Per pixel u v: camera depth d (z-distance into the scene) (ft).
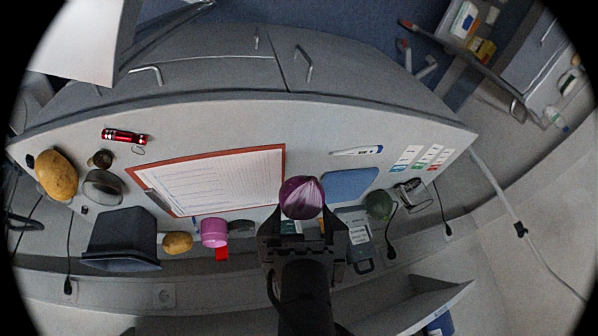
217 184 1.193
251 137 0.953
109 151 0.697
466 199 3.467
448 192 3.719
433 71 3.701
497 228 2.714
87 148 0.613
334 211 2.068
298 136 1.031
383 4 2.306
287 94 0.852
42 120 0.458
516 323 1.892
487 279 2.589
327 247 0.689
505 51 1.900
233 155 1.010
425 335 1.515
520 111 2.012
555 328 1.060
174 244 1.548
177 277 1.612
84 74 0.346
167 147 0.833
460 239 2.748
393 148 1.332
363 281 2.045
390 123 1.089
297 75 1.105
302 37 1.881
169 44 1.212
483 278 2.587
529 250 1.990
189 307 1.484
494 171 2.757
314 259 0.695
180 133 0.793
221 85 0.871
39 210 1.340
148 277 1.508
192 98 0.703
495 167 2.726
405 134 1.213
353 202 2.046
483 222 2.912
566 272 1.194
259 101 0.784
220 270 1.956
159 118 0.683
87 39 0.264
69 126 0.471
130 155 0.778
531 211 2.012
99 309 1.095
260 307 1.672
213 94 0.744
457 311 2.149
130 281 1.408
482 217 2.937
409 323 1.210
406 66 3.146
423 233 2.636
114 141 0.667
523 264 2.069
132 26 0.382
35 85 0.957
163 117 0.687
